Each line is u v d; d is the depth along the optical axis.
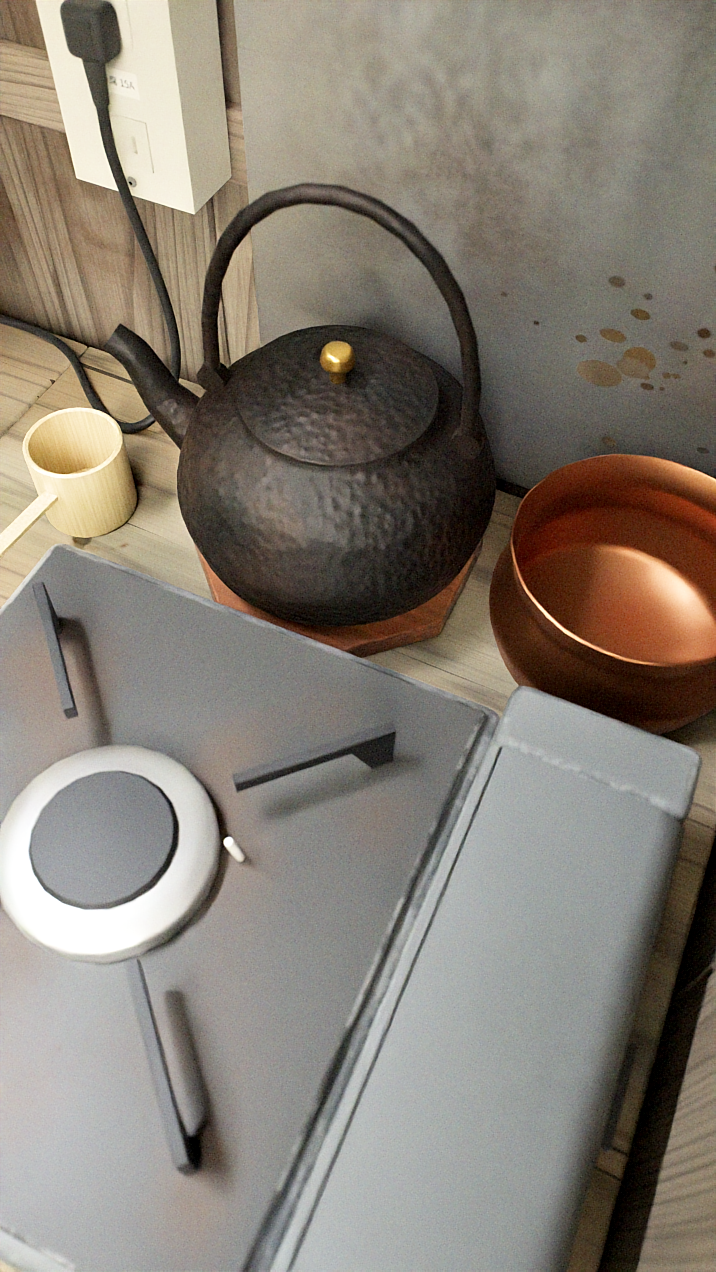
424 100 0.445
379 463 0.457
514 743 0.409
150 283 0.645
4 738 0.428
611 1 0.382
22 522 0.534
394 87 0.447
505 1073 0.331
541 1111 0.324
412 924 0.394
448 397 0.494
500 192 0.464
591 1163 0.323
